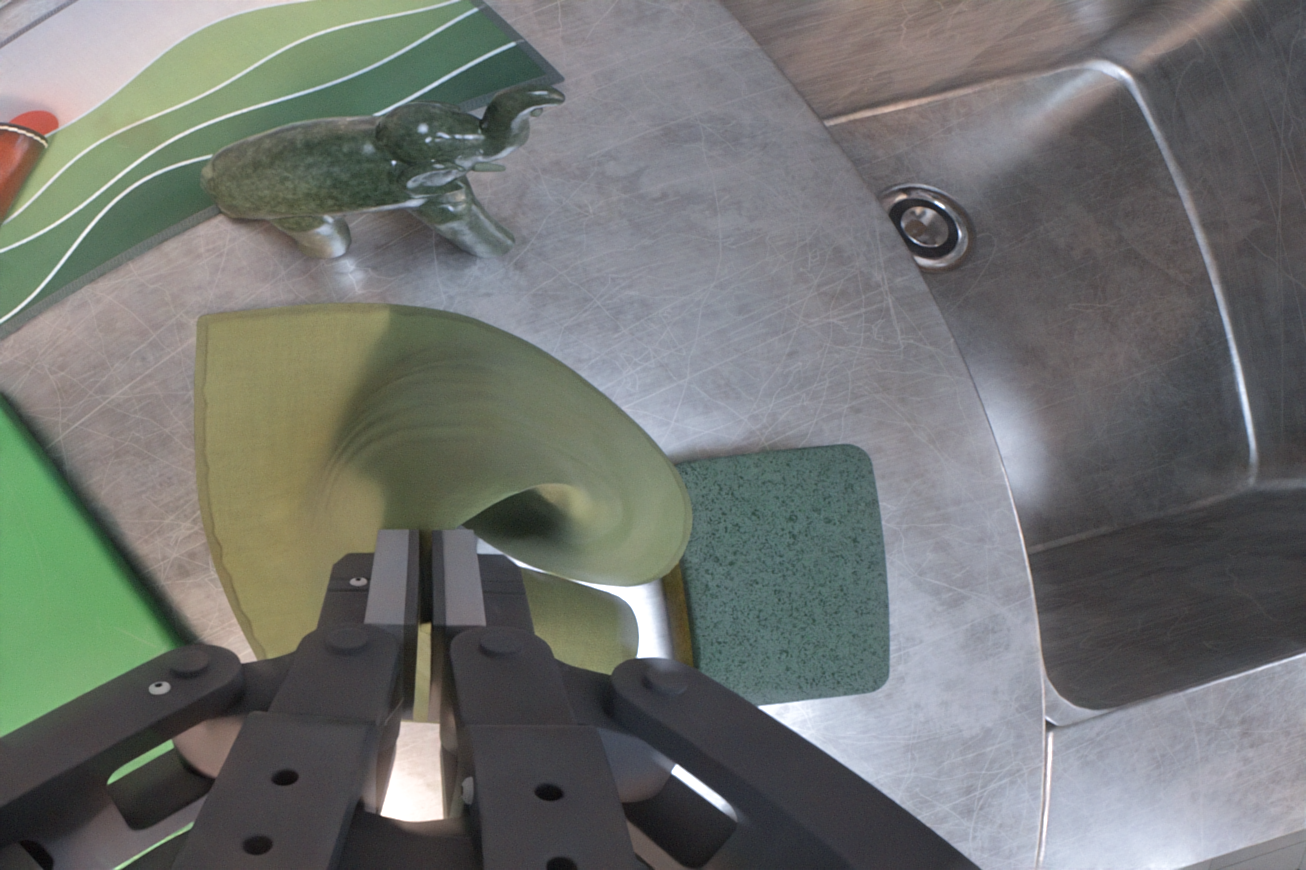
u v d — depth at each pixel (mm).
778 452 139
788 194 109
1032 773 163
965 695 166
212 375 209
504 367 149
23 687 290
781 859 54
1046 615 211
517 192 142
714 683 65
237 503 232
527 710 68
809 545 148
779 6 93
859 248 109
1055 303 180
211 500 234
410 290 173
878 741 188
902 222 201
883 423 138
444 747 91
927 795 187
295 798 59
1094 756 148
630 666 70
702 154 111
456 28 107
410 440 128
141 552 255
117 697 82
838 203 103
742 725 60
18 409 239
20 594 267
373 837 61
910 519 149
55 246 195
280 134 114
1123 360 174
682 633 187
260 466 222
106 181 175
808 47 116
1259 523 139
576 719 72
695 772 61
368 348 186
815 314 129
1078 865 165
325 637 84
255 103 144
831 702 190
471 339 163
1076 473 232
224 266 186
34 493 242
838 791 51
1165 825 138
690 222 128
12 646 281
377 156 112
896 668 174
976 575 147
